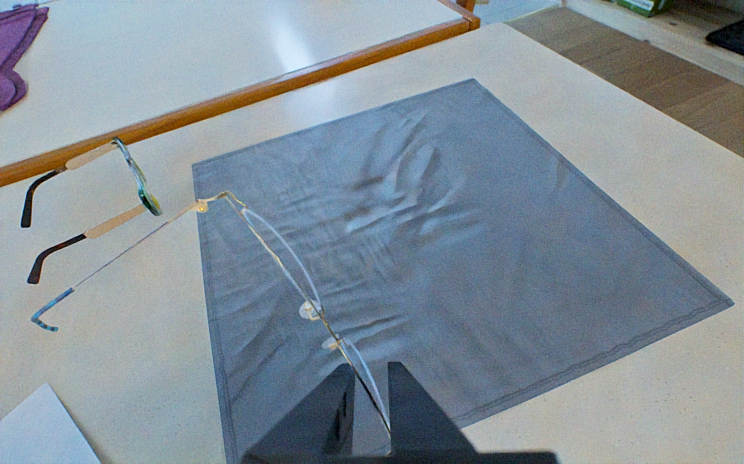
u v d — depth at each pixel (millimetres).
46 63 703
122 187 465
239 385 293
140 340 328
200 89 573
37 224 439
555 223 356
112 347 327
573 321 295
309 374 292
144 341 327
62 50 734
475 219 370
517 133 444
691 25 1787
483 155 427
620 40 1955
